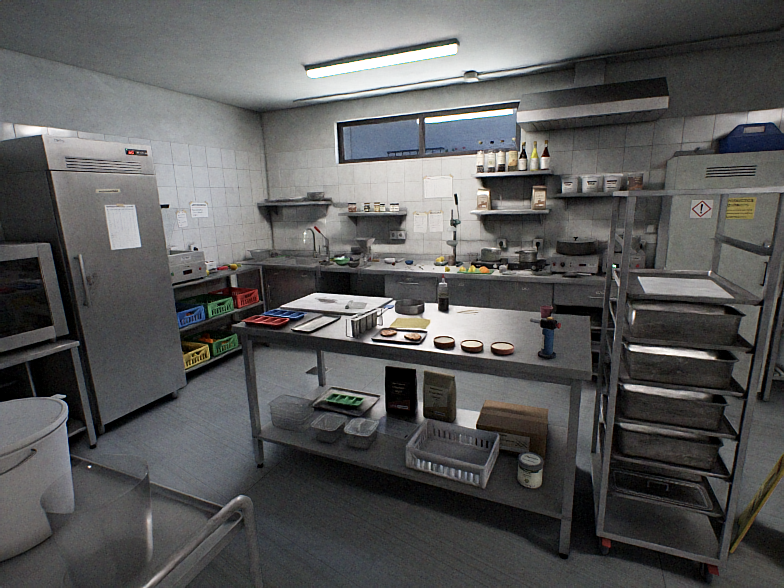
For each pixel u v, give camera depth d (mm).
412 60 3053
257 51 2972
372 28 2630
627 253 1525
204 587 1749
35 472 893
